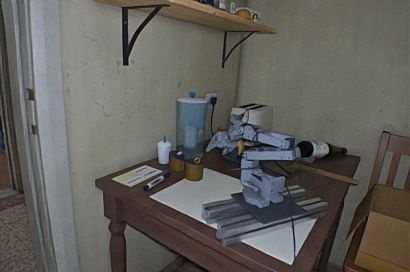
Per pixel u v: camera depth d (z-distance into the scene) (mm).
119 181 898
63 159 819
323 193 916
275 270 562
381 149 1235
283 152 668
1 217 1844
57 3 703
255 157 714
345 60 1305
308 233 693
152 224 832
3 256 1499
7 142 2108
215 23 1149
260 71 1565
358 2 1219
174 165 997
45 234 861
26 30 673
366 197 1156
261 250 619
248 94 1636
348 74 1310
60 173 821
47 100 743
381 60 1215
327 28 1322
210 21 1097
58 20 717
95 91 879
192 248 749
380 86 1239
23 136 776
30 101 730
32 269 1429
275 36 1478
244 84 1639
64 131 803
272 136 685
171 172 993
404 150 1181
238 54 1588
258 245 635
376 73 1238
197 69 1295
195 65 1276
